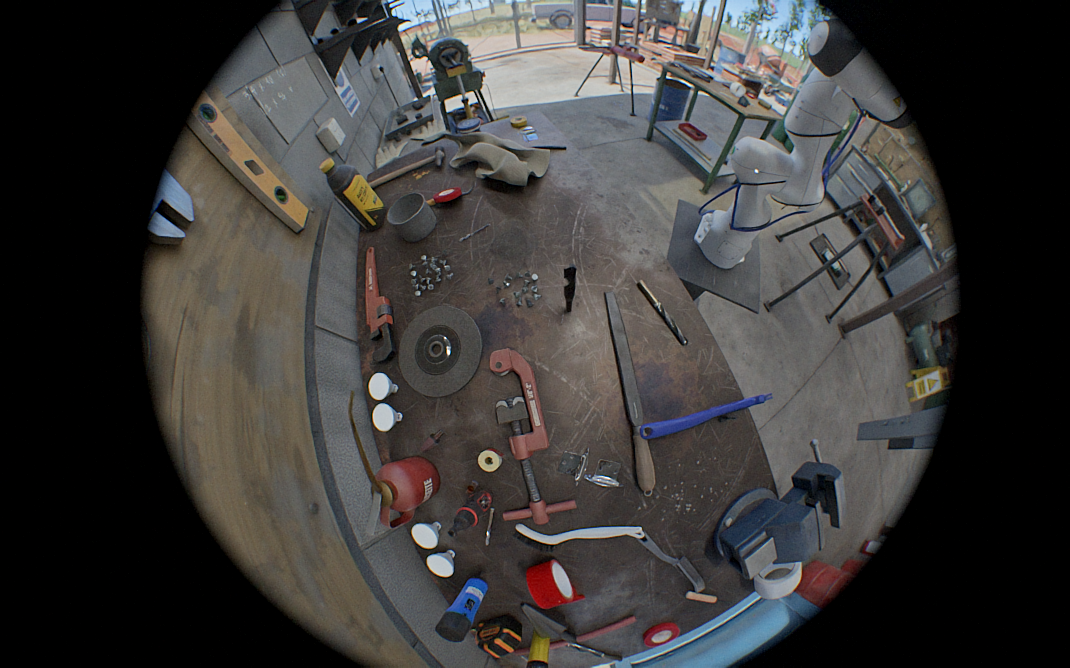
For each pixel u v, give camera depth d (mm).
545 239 521
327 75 406
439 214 574
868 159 965
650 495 323
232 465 85
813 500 165
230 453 90
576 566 277
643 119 2219
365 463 221
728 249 595
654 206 1673
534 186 589
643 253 496
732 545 212
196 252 96
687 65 1188
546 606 194
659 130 1815
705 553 258
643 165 1867
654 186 1759
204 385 88
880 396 890
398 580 200
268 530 80
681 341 414
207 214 109
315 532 138
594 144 2007
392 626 106
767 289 1374
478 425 385
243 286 179
